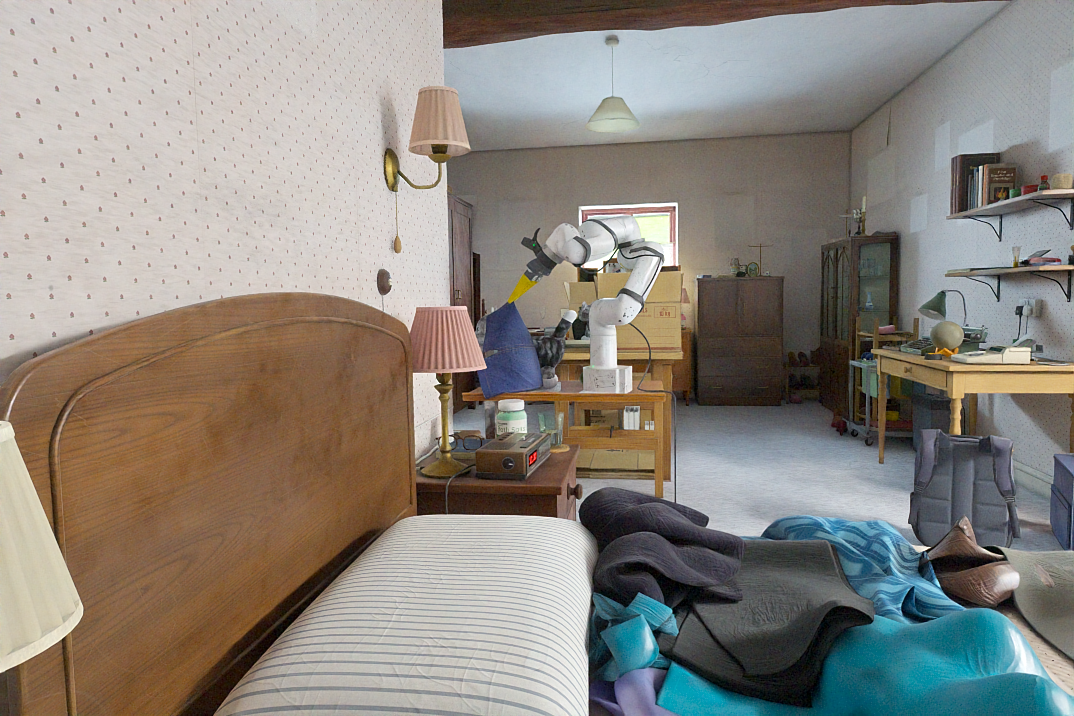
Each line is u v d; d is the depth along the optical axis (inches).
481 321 85.80
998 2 148.57
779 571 46.84
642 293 77.83
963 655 29.55
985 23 159.48
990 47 157.26
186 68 36.00
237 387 34.34
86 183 29.48
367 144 59.68
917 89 199.01
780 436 200.05
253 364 35.76
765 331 253.86
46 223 27.49
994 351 127.76
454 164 287.31
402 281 68.18
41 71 27.30
